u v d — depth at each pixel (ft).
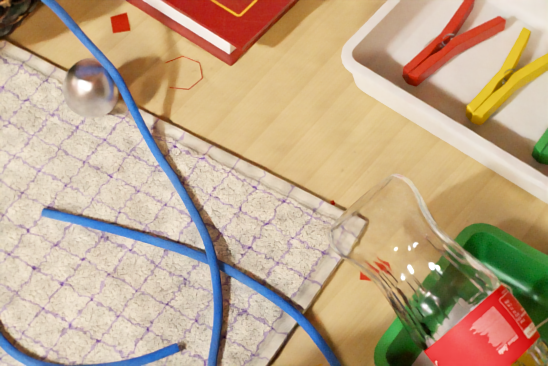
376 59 2.762
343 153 2.656
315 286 2.479
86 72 2.593
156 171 2.615
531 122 2.688
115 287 2.478
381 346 2.338
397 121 2.698
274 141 2.672
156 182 2.601
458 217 2.577
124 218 2.557
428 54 2.730
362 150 2.660
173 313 2.449
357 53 2.695
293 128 2.688
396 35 2.790
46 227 2.546
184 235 2.537
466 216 2.578
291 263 2.505
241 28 2.719
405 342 2.399
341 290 2.492
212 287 2.457
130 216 2.560
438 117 2.580
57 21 2.836
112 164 2.624
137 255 2.514
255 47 2.799
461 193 2.606
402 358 2.402
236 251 2.519
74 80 2.588
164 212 2.565
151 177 2.607
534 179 2.506
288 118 2.702
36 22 2.835
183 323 2.438
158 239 2.513
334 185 2.616
